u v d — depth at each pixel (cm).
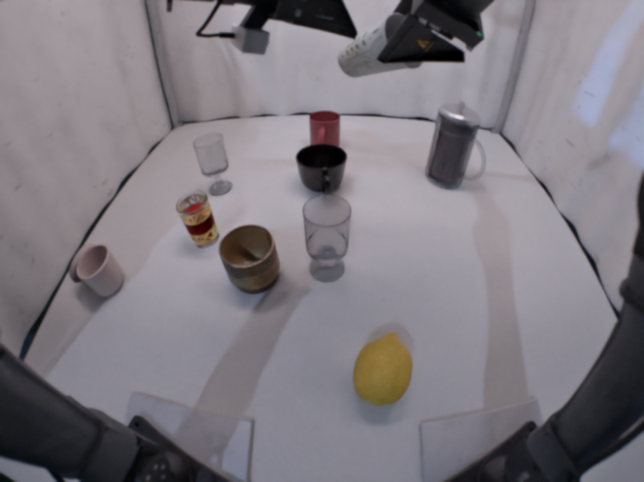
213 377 34.2
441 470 24.7
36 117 32.8
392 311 42.4
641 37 25.5
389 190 62.8
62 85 37.1
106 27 44.2
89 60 43.5
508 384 32.6
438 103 87.4
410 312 42.2
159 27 63.9
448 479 23.4
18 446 6.3
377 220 56.1
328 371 35.9
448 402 31.9
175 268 47.1
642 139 31.6
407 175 67.1
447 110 52.2
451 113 51.4
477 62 74.3
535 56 61.8
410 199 60.8
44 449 7.5
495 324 39.9
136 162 72.0
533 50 61.4
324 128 65.9
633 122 33.1
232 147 76.7
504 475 18.1
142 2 53.8
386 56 27.5
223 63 78.2
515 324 39.5
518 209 59.9
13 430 6.2
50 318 36.1
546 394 30.3
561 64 50.0
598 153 43.9
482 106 86.2
